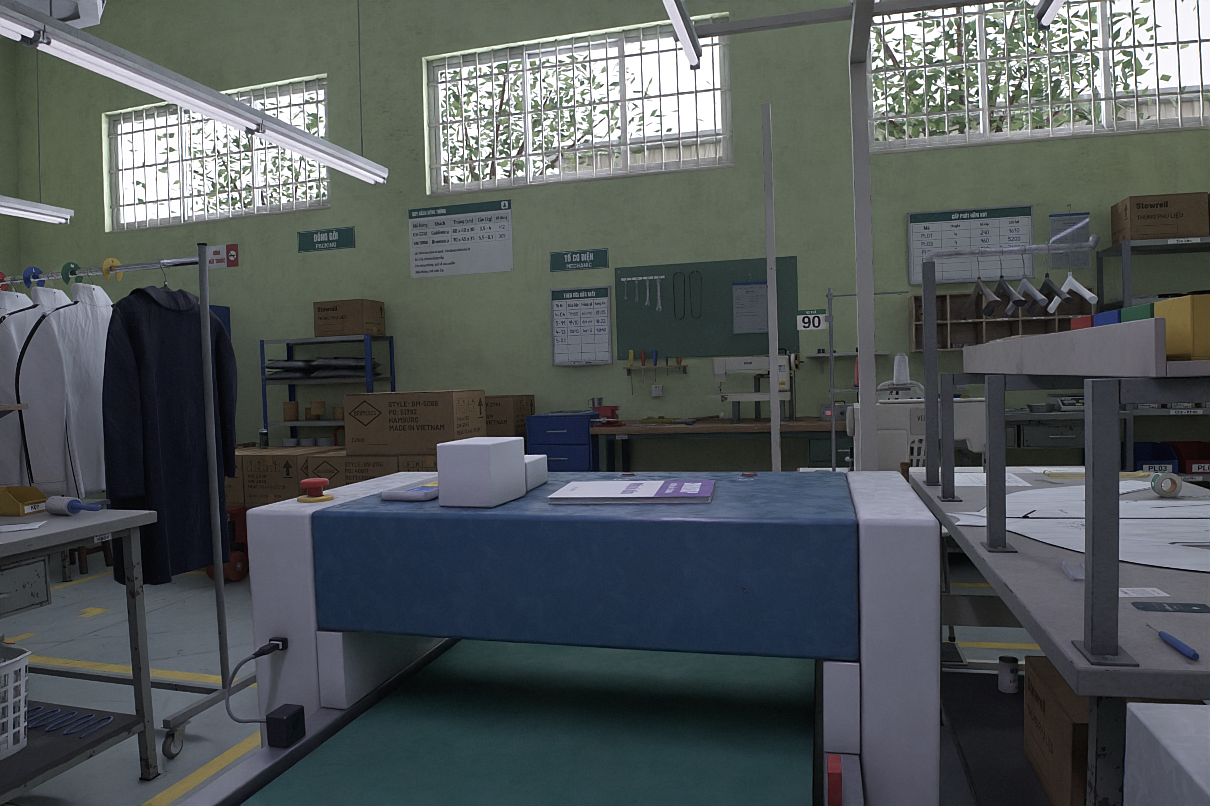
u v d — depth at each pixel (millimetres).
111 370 2427
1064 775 1602
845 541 895
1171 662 898
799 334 5127
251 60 6104
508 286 5629
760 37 5103
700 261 5271
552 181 5507
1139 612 1086
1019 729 2080
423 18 5709
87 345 2734
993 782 1817
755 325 5153
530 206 5561
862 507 963
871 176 4968
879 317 4995
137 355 2530
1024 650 3154
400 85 5779
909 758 886
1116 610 917
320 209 5993
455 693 1158
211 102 3603
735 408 4730
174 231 6360
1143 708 782
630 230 5384
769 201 2820
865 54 2437
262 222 6136
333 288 5996
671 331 5329
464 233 5695
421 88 5737
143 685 2301
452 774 914
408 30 5744
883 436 2907
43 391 2574
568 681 1192
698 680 1179
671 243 5316
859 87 2503
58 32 2825
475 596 1016
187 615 4041
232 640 3623
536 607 995
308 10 5954
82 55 2941
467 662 1286
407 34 5748
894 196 4938
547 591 990
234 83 6153
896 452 2897
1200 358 885
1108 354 1031
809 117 5048
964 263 4836
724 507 999
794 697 1102
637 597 961
